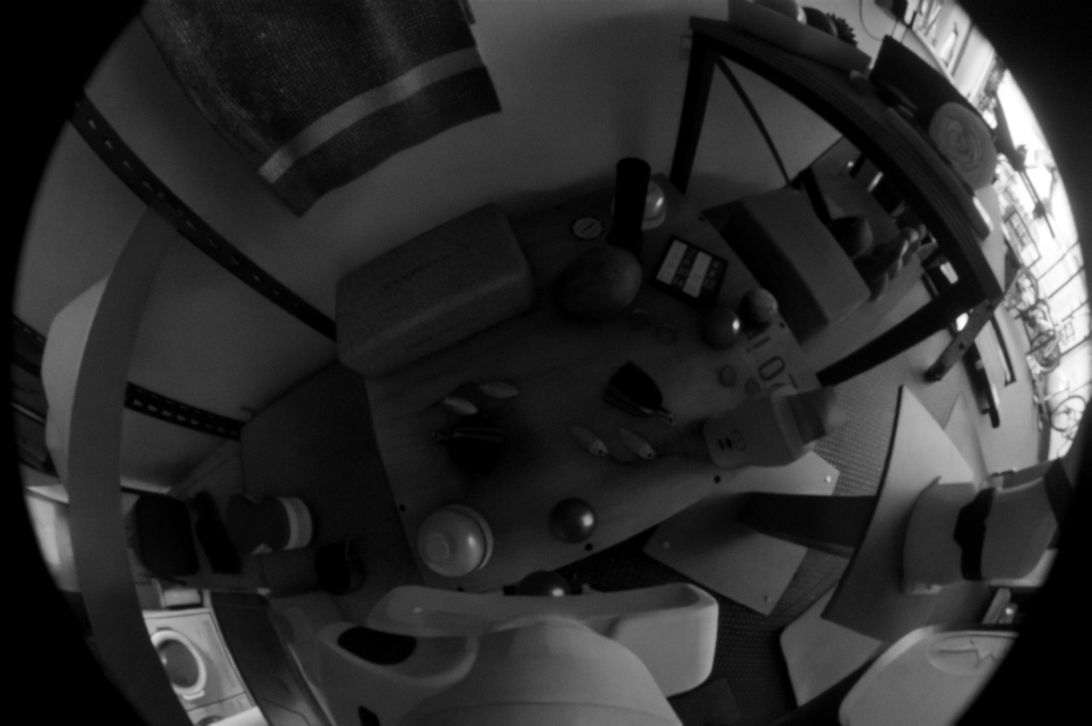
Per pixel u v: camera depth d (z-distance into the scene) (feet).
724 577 2.232
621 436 0.958
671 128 1.268
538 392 1.047
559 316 1.131
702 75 0.791
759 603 2.047
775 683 1.590
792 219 1.128
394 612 0.387
